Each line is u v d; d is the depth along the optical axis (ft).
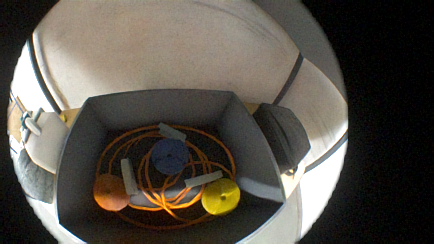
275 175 0.320
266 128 0.790
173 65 1.173
